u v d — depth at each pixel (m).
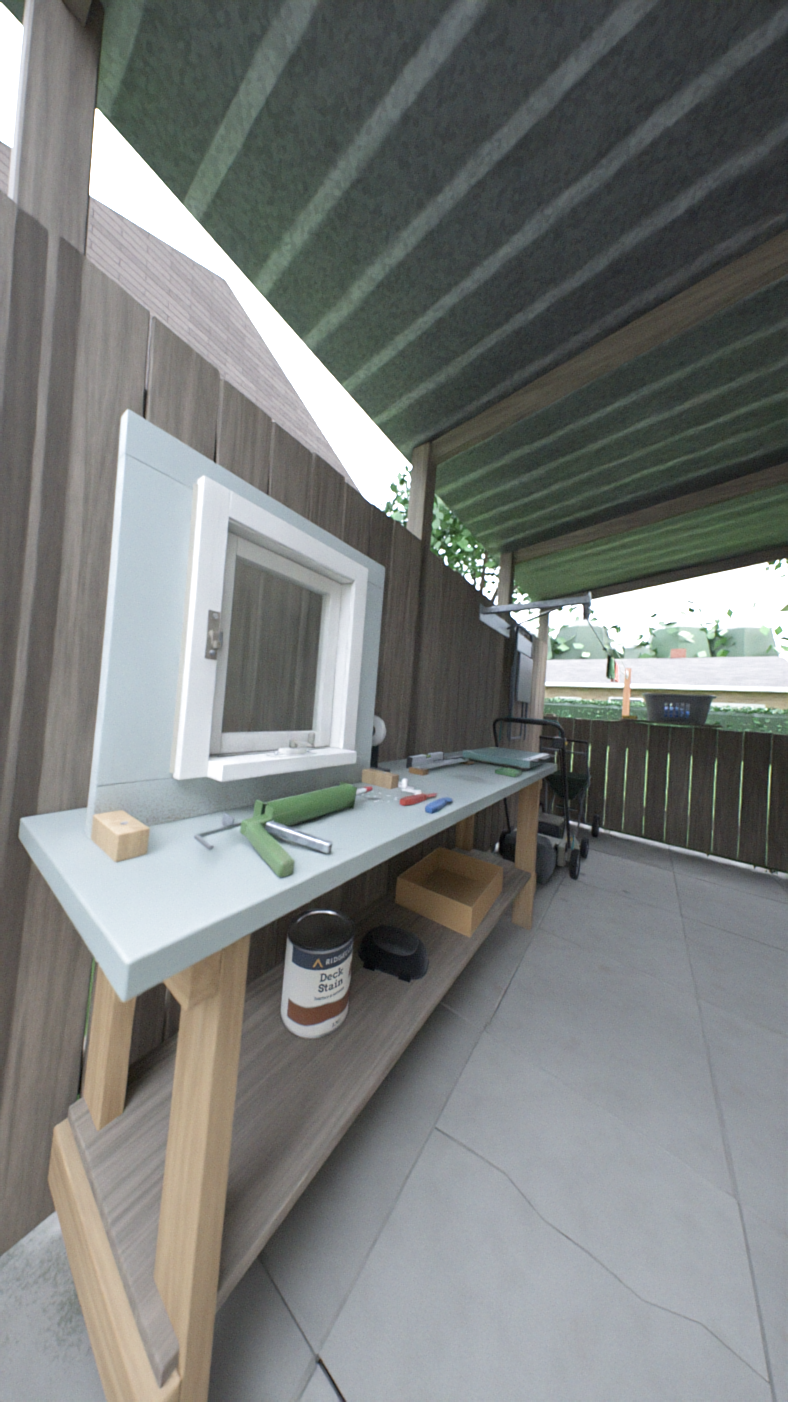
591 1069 1.075
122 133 0.801
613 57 0.726
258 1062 0.750
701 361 1.318
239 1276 0.493
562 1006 1.290
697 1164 0.874
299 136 0.807
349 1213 0.741
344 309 1.121
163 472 0.595
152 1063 0.736
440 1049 1.092
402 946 1.032
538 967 1.473
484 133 0.810
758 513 2.276
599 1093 1.010
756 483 1.903
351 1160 0.822
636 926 1.832
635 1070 1.085
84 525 0.661
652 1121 0.955
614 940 1.699
